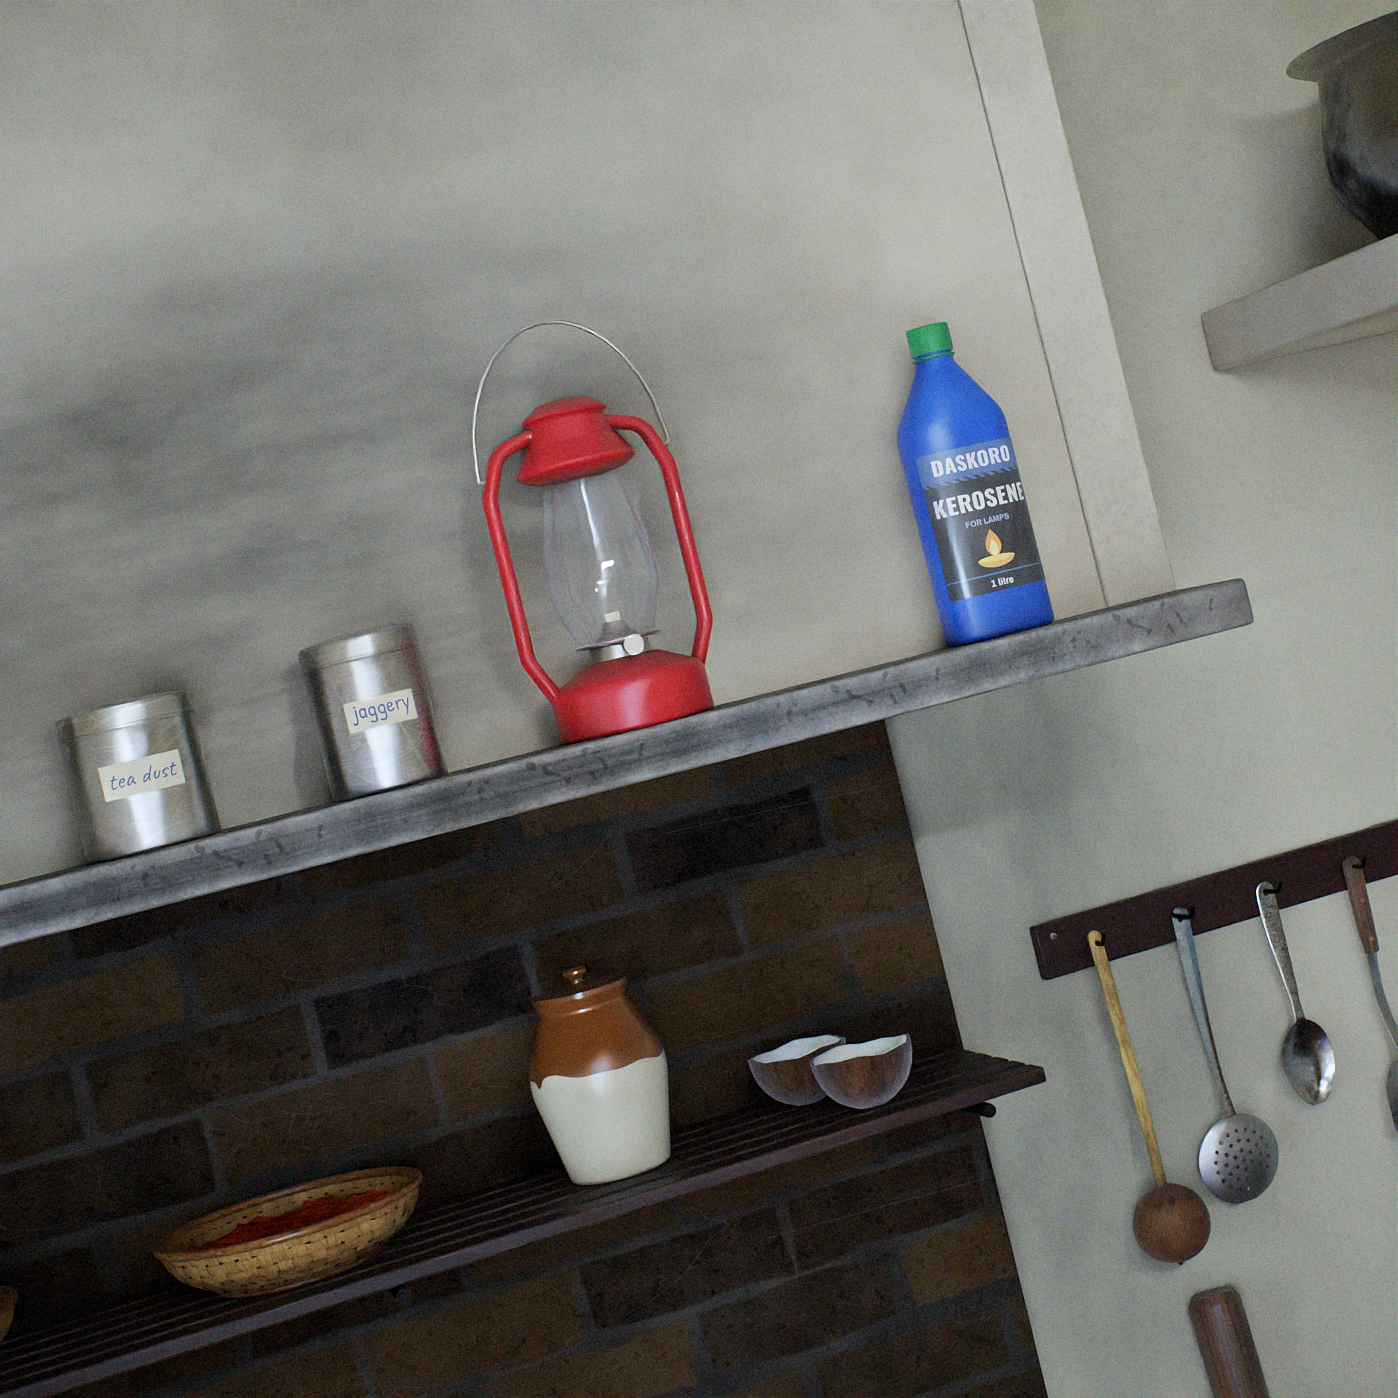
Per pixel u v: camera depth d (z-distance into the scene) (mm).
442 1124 2743
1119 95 3122
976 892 2966
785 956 2878
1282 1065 3064
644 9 2250
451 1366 2722
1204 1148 2990
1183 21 3159
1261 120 3179
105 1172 2634
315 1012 2714
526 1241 2478
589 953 2810
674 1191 2527
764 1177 2846
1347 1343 3055
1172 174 3134
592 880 2819
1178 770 3060
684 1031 2834
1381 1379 3064
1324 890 3082
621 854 2832
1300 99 3199
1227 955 3056
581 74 2226
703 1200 2823
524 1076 2775
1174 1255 2903
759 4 2283
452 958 2764
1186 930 3015
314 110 2151
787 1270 2844
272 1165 2685
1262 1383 2949
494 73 2202
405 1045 2739
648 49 2247
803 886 2893
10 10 2083
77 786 1957
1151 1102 3008
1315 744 3119
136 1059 2654
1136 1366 2970
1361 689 3146
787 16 2291
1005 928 2973
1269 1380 3020
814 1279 2852
